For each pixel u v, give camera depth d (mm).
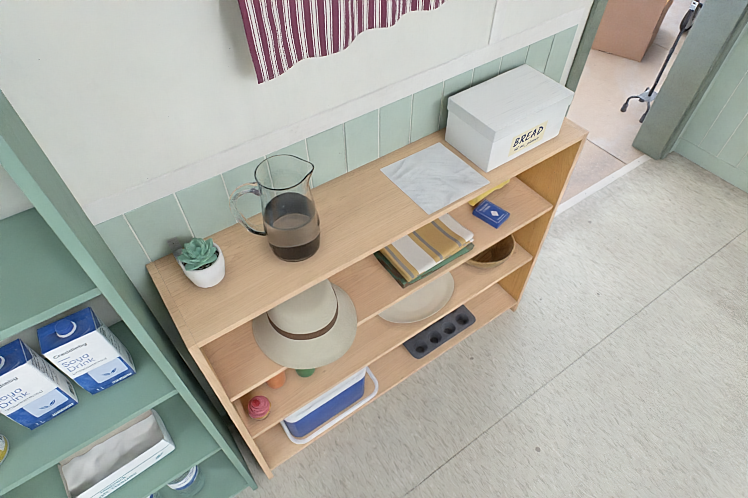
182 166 950
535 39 1330
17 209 812
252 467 1639
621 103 2952
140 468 1219
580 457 1656
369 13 893
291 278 1023
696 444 1684
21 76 705
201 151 953
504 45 1270
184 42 804
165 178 937
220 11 805
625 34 3179
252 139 1000
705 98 2418
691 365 1868
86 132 805
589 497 1579
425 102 1236
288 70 950
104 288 717
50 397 924
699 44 2200
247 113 958
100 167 857
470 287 1666
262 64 824
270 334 1212
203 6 785
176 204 994
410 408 1764
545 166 1499
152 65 798
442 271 1385
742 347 1917
